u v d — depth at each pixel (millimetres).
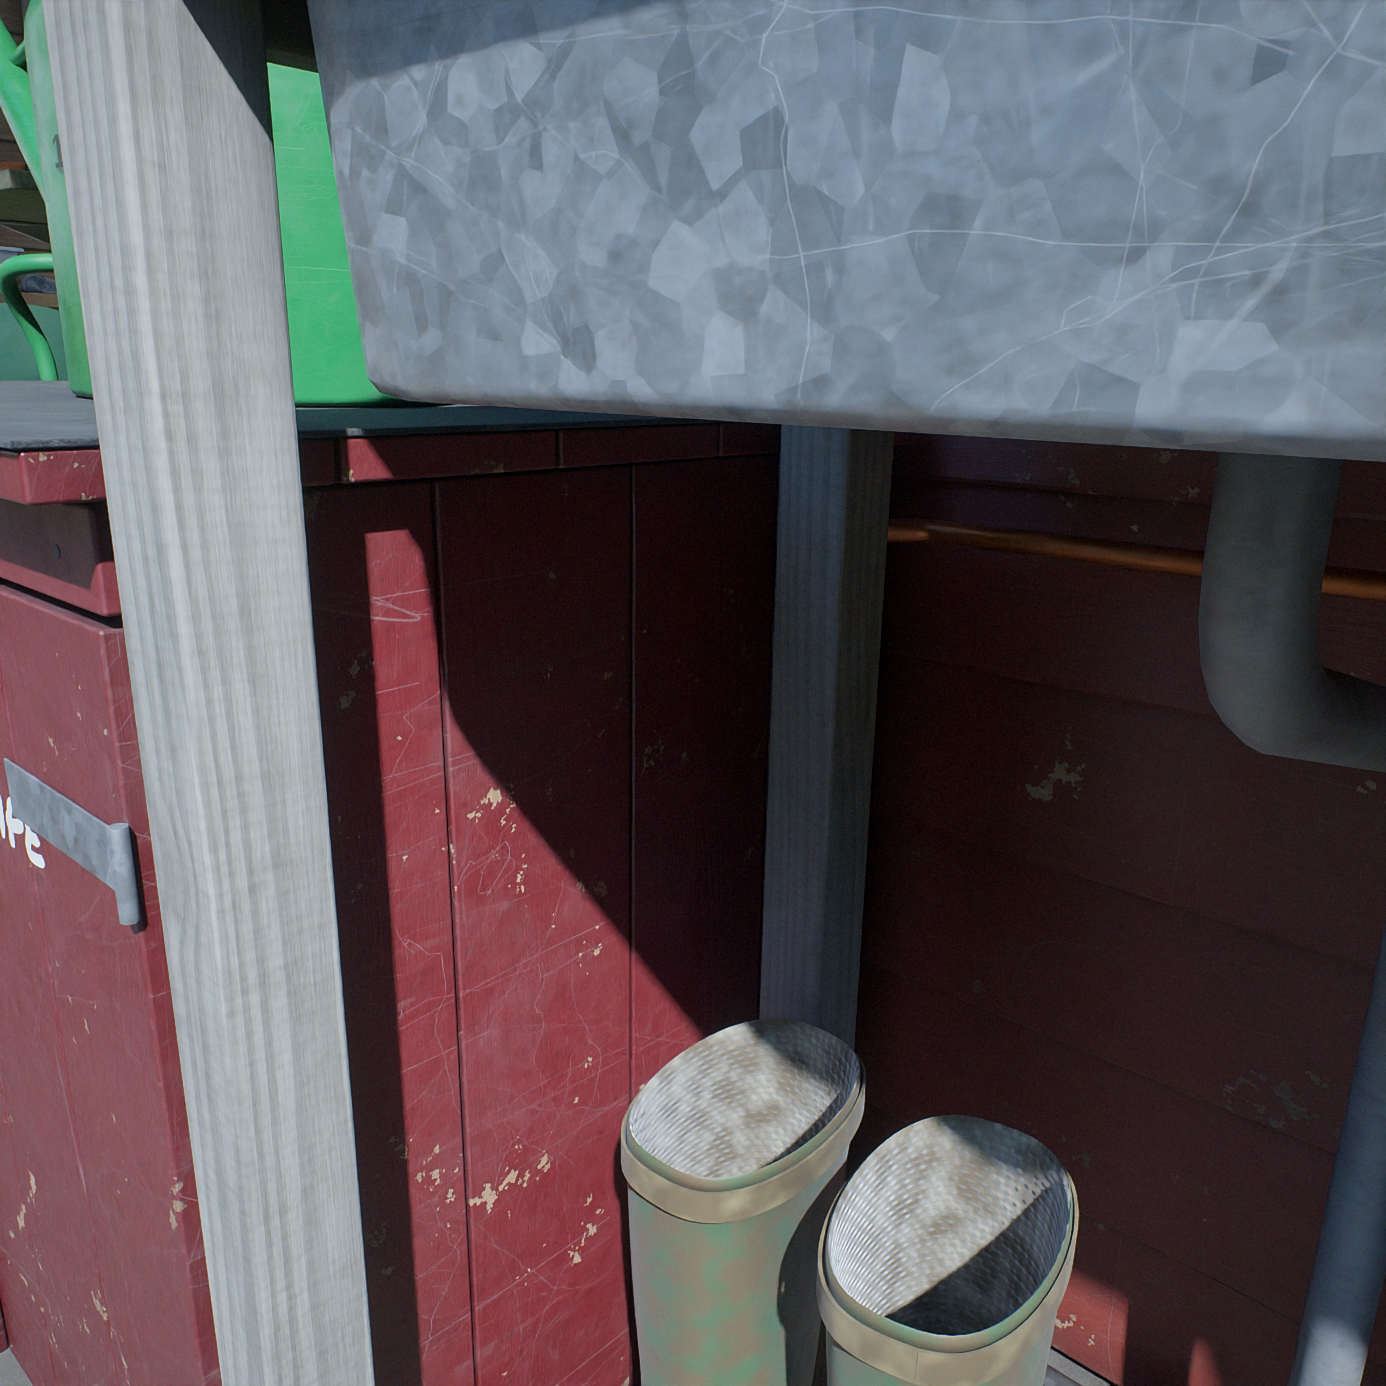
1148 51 169
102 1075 518
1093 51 174
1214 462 646
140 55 304
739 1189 527
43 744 479
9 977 591
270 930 388
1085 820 745
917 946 856
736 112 219
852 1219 532
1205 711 676
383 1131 555
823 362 221
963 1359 441
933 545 783
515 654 556
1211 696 344
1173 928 725
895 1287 591
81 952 502
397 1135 563
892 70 196
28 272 1090
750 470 661
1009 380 197
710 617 661
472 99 266
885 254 206
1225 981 708
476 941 576
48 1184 624
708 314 237
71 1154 580
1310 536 305
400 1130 563
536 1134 640
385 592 494
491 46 258
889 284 207
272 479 356
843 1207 516
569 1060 648
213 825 365
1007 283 192
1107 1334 813
